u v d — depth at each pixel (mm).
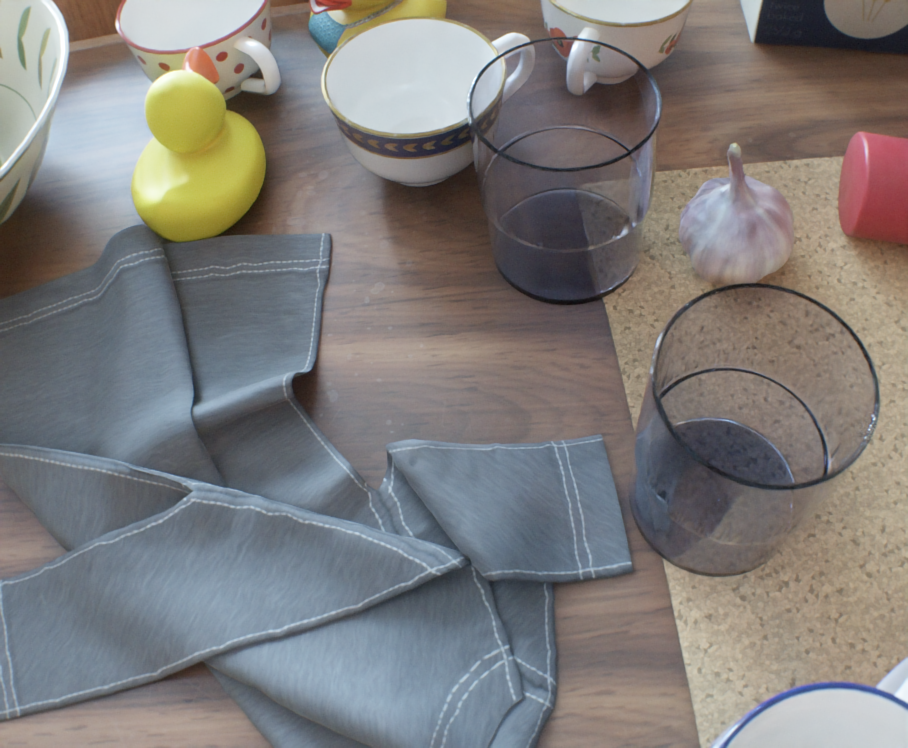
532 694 356
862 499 391
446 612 375
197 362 442
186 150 453
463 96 500
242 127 479
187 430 401
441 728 345
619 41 479
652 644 368
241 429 422
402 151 444
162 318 441
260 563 383
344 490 399
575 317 448
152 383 426
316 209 490
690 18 558
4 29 502
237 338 449
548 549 384
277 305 457
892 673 318
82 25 608
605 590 381
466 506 380
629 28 469
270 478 410
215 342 448
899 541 380
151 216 448
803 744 318
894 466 398
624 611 375
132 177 471
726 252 423
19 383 442
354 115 493
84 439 423
